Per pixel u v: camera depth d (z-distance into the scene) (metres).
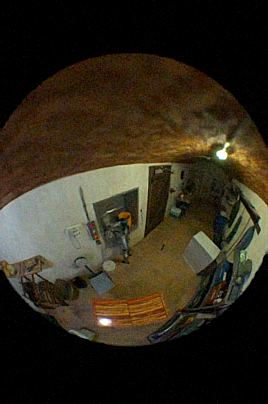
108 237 1.698
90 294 0.937
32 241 0.534
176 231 2.611
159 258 1.840
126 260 1.675
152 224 2.572
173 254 1.871
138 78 0.065
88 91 0.088
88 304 0.681
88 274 1.402
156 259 1.826
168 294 0.925
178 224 2.899
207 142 0.566
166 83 0.068
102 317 0.284
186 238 2.268
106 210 1.739
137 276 1.459
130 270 1.607
